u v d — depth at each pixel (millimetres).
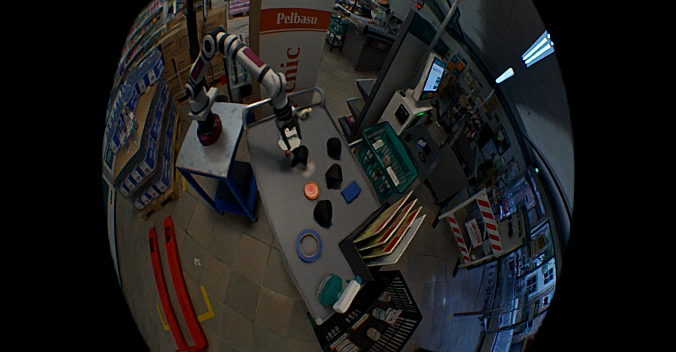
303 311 1080
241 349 684
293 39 617
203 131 556
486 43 2497
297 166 713
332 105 2295
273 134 739
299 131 592
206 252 940
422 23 644
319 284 513
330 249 606
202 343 459
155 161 602
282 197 628
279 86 385
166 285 509
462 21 3237
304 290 501
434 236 1931
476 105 4946
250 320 867
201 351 387
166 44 540
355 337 751
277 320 963
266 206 586
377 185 1061
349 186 749
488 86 4358
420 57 957
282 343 873
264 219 1313
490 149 4775
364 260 514
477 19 1852
